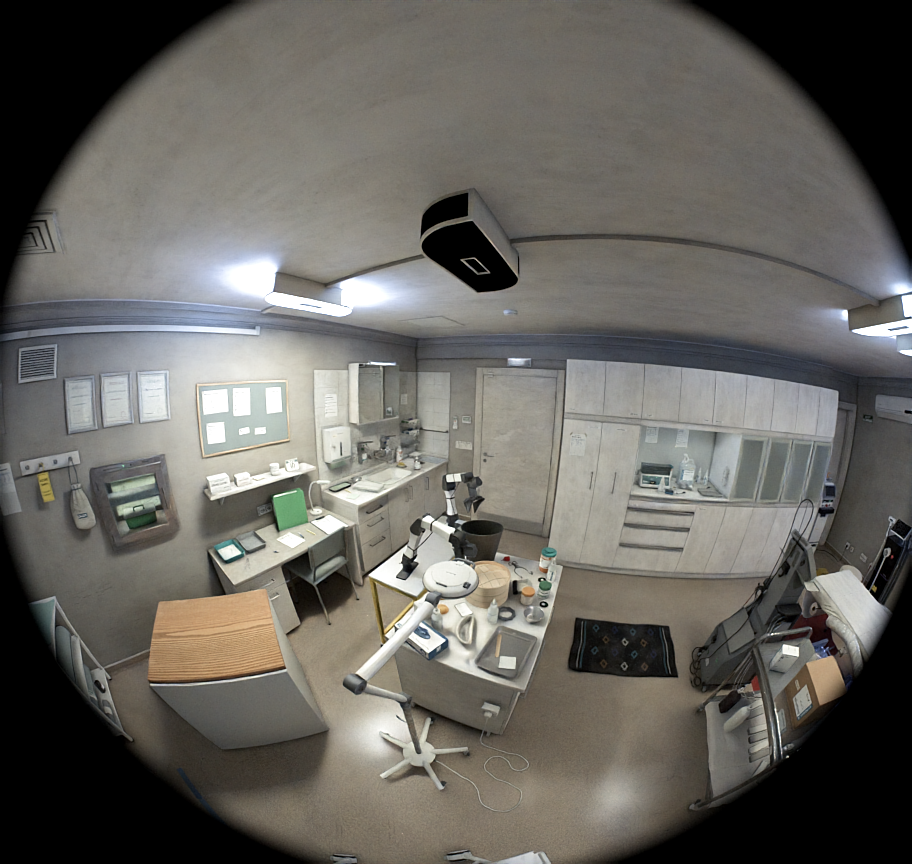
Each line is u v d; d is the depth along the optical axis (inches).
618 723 34.30
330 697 43.86
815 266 14.51
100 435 29.74
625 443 93.52
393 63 8.07
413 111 13.11
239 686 23.35
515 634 43.76
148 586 35.99
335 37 4.80
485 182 23.21
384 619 77.92
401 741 34.78
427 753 30.15
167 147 7.06
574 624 74.70
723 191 14.04
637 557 93.41
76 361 21.68
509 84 10.19
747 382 69.36
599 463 98.40
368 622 75.42
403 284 59.29
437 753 30.61
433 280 56.91
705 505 81.09
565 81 9.02
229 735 17.97
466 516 153.94
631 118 10.72
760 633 28.48
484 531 70.66
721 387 74.88
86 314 21.89
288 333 83.71
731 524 74.54
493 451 143.18
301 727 29.52
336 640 64.92
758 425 68.21
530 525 138.46
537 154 17.91
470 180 22.96
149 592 35.65
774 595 30.83
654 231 26.58
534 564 67.63
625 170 17.26
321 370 98.78
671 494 87.22
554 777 23.38
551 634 71.70
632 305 61.42
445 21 4.85
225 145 10.88
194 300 47.58
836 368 52.75
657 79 6.04
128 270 21.59
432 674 39.93
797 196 7.72
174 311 45.84
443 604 51.50
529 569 65.57
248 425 73.01
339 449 104.43
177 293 39.85
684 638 55.37
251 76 5.38
